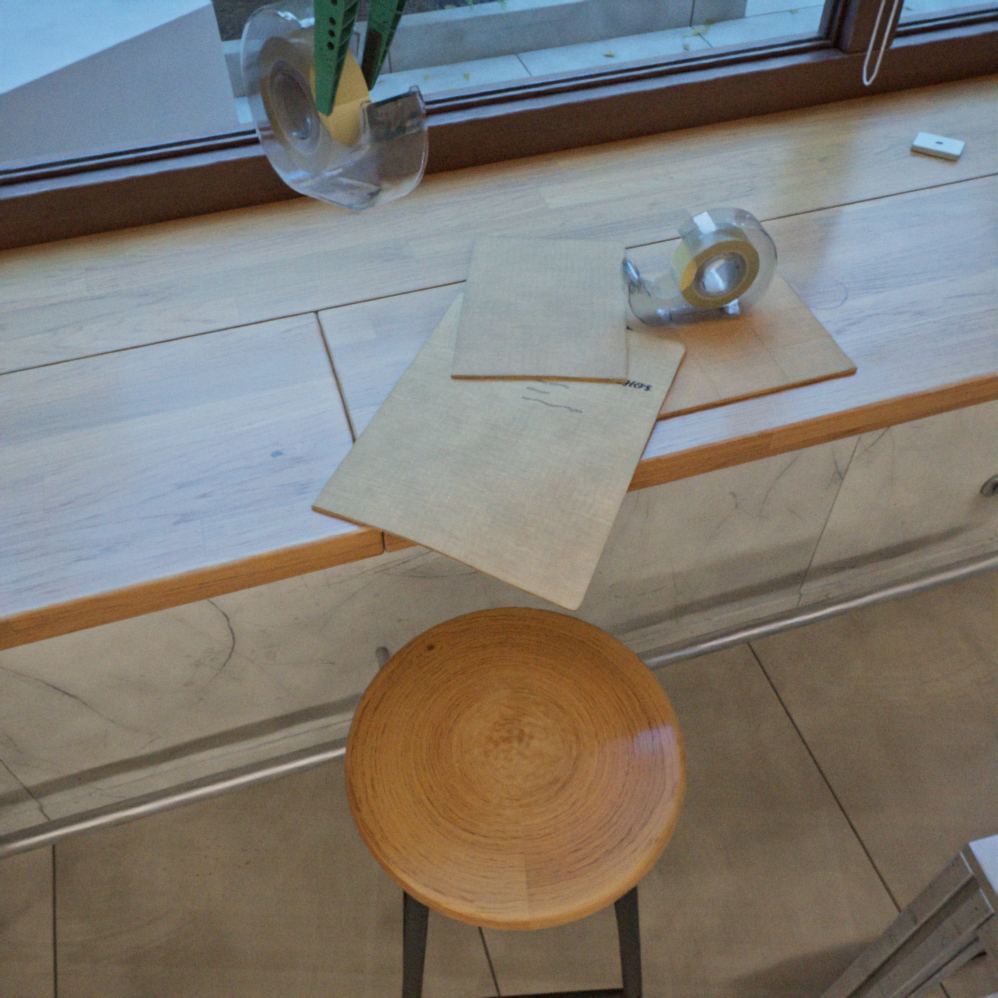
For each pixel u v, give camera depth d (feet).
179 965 4.260
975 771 4.806
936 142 3.459
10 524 2.383
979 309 2.882
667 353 2.725
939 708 5.033
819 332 2.798
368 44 1.630
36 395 2.684
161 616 3.752
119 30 4.008
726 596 5.017
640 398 2.607
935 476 4.768
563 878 2.621
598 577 4.506
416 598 4.184
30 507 2.418
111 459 2.522
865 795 4.731
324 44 1.498
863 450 4.402
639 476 2.534
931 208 3.229
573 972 4.223
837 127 3.580
